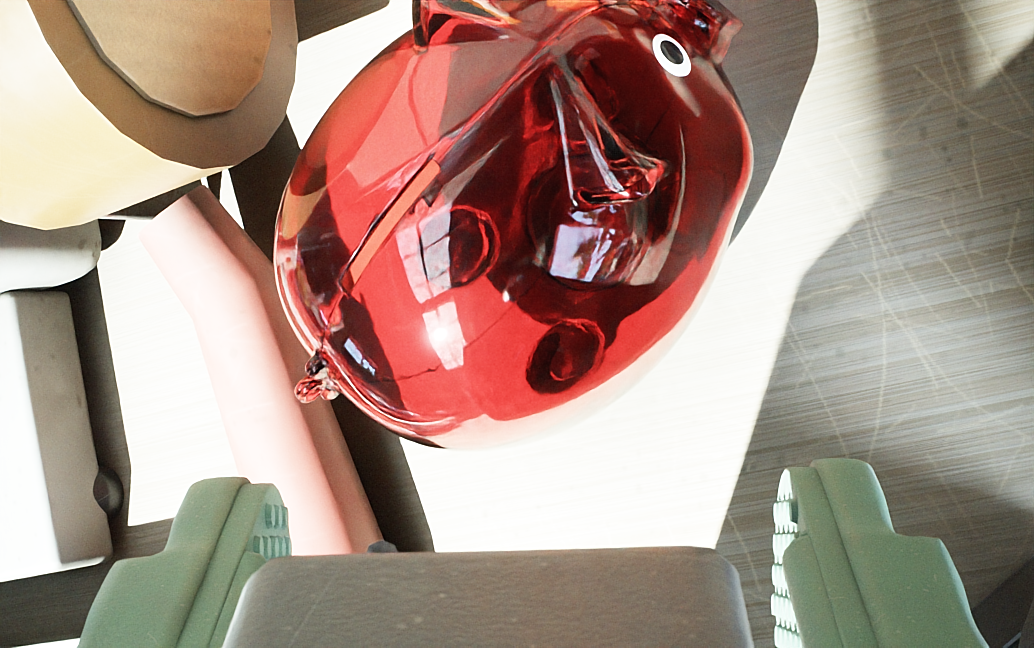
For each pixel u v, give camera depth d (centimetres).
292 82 39.8
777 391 37.0
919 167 35.0
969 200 34.5
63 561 45.2
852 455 36.2
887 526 17.6
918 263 35.2
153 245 41.4
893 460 35.7
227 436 41.9
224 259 41.1
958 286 34.7
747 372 37.4
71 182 35.9
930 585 16.0
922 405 35.3
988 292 34.4
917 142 35.0
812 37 36.1
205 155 36.3
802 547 17.2
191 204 41.1
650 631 9.4
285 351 41.2
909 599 15.8
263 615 9.8
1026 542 34.3
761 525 37.4
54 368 46.2
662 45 31.6
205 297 41.3
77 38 33.4
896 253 35.4
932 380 35.2
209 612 16.5
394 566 10.3
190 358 45.8
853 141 35.7
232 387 41.1
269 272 41.7
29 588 49.7
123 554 47.5
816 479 18.7
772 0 36.5
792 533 18.5
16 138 34.6
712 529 38.1
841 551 17.0
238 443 41.3
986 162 34.2
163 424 46.4
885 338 35.7
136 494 47.1
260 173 44.1
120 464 47.4
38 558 45.2
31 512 45.2
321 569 10.3
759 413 37.3
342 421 43.2
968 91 34.3
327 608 9.8
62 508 45.5
